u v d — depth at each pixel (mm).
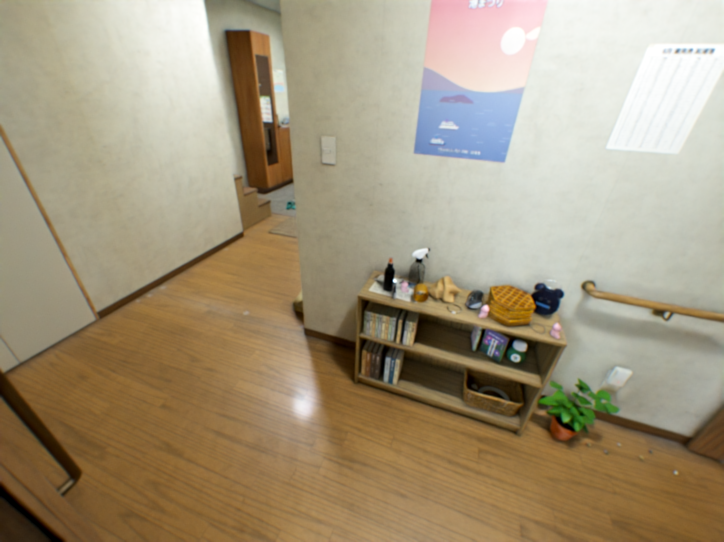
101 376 1748
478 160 1243
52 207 1788
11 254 1660
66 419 1521
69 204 1861
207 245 2960
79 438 1444
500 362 1449
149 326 2118
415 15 1092
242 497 1261
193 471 1339
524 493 1312
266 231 3568
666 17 899
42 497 501
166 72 2250
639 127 1031
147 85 2144
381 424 1559
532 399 1418
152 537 1140
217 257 2993
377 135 1329
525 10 990
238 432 1496
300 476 1337
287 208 4217
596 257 1265
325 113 1360
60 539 591
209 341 2016
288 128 4849
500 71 1085
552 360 1283
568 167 1152
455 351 1501
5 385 464
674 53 926
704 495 1330
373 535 1169
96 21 1804
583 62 1004
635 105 1009
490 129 1177
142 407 1592
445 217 1398
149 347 1952
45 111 1675
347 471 1362
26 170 1651
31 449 1393
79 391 1660
